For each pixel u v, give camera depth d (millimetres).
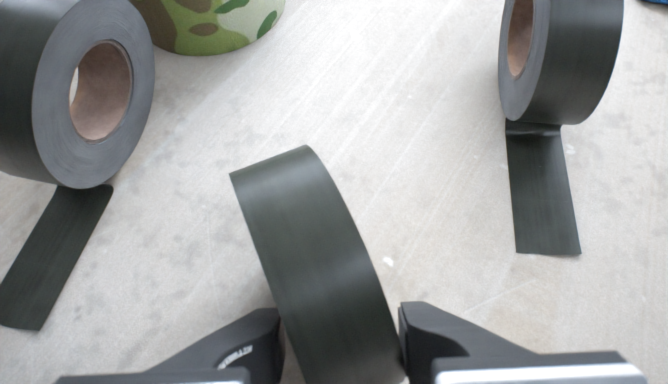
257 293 237
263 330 158
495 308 232
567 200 261
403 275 241
